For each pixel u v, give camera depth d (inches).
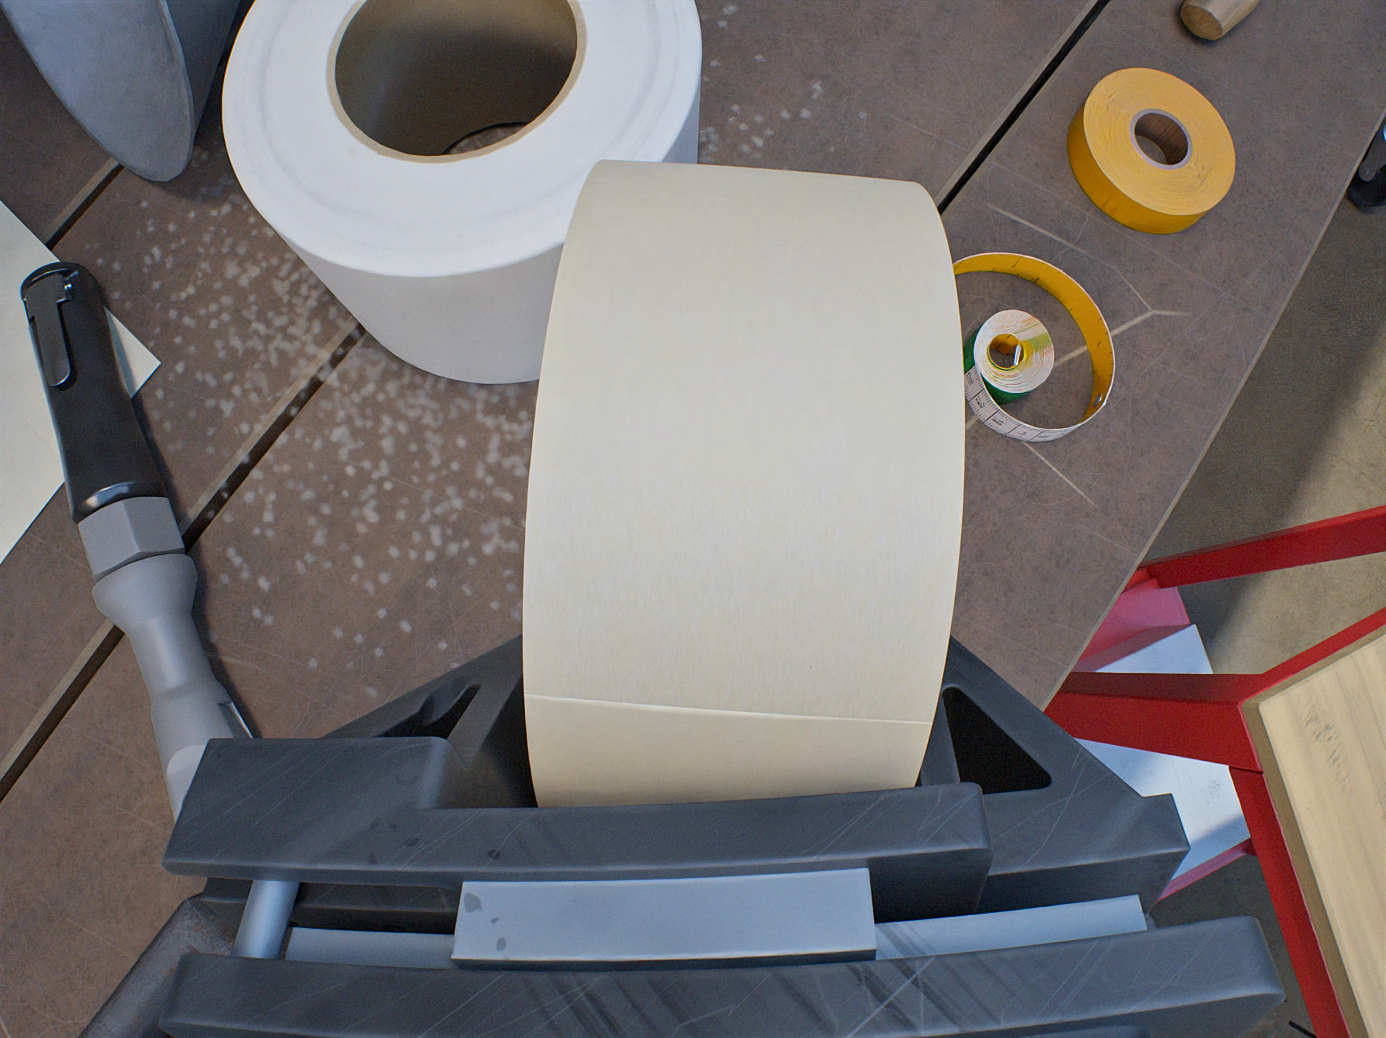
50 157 14.50
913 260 4.48
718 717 4.28
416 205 9.89
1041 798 4.26
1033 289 14.36
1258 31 15.53
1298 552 30.79
